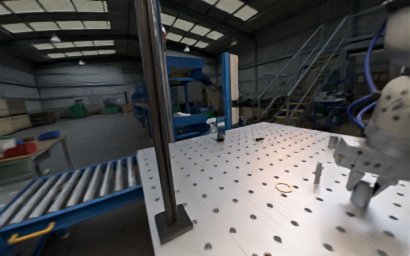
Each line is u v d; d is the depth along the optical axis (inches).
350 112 9.69
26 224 22.85
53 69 492.86
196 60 70.44
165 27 379.57
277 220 9.46
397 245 6.68
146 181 15.33
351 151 8.85
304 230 8.53
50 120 371.19
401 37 6.16
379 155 8.15
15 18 230.91
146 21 6.82
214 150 22.81
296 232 8.46
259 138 25.65
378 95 7.84
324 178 13.46
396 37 6.38
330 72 167.65
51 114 383.28
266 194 12.08
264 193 12.23
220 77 580.19
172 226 9.13
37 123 348.24
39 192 31.98
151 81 7.28
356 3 212.86
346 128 144.59
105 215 53.51
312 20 276.19
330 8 246.96
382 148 7.83
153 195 12.98
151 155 22.49
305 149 20.52
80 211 28.37
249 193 12.39
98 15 295.65
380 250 6.71
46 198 29.71
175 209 9.25
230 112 40.46
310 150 20.04
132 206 57.90
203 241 8.44
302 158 17.90
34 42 305.33
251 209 10.62
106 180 36.36
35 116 344.02
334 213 9.46
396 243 6.80
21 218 24.34
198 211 10.82
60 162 107.43
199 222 9.83
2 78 316.51
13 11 210.29
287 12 292.62
